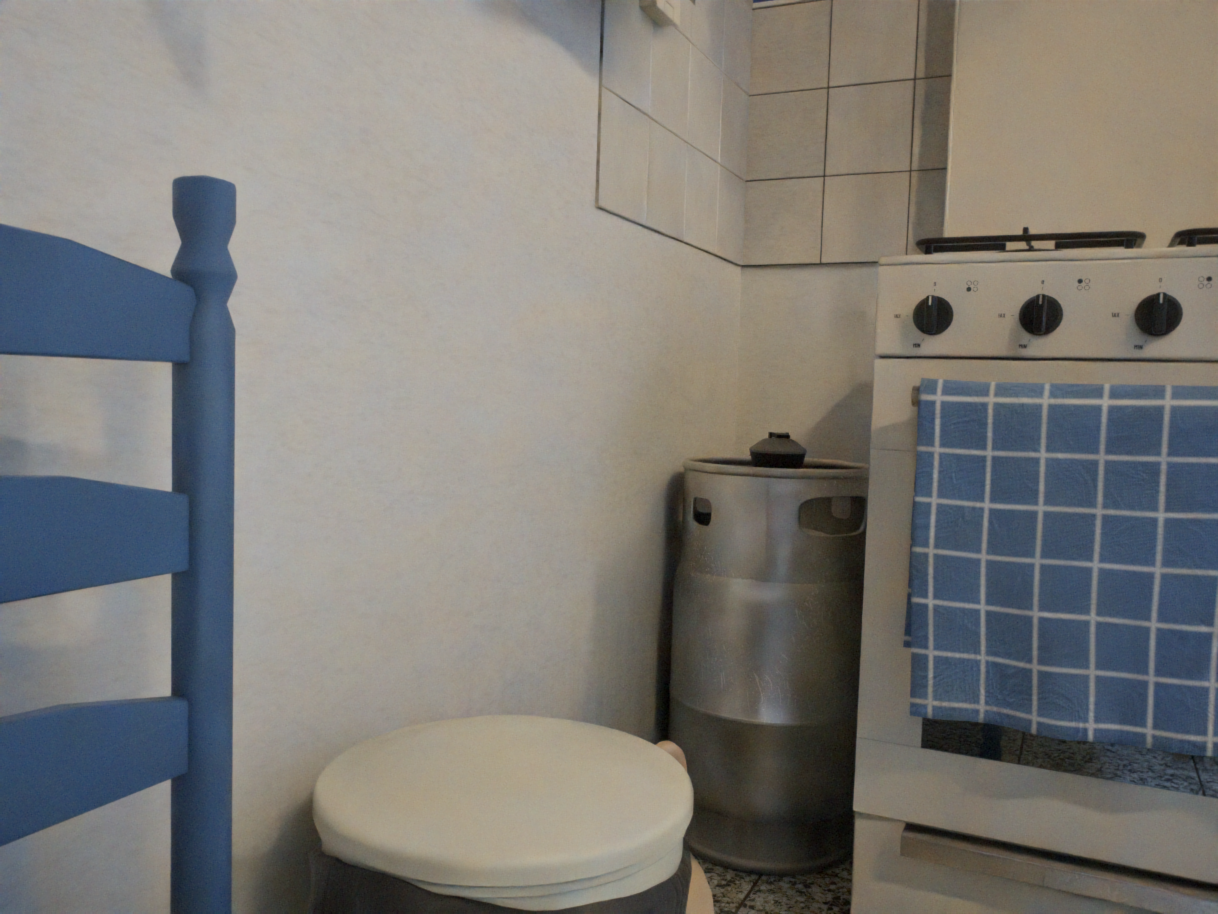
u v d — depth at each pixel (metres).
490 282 1.090
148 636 0.711
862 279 1.779
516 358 1.150
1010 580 1.021
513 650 1.184
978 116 1.606
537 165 1.168
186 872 0.584
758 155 1.836
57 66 0.624
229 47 0.745
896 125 1.731
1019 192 1.584
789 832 1.443
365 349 0.906
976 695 1.045
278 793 0.840
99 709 0.526
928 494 1.051
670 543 1.620
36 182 0.616
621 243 1.388
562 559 1.283
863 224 1.762
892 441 1.131
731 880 1.423
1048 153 1.564
